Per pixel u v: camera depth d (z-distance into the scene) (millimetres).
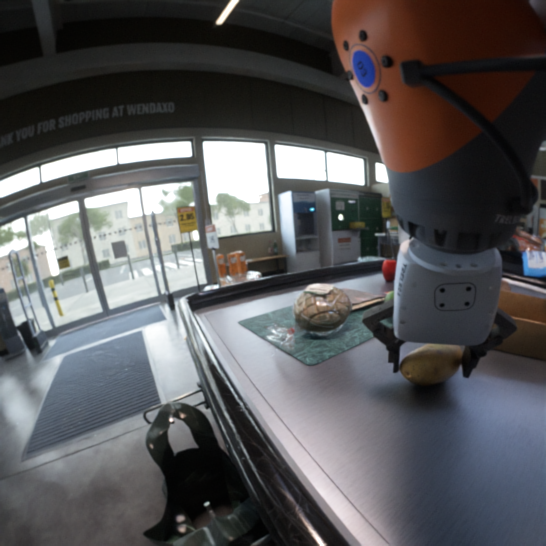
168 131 3305
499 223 117
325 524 131
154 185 3609
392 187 150
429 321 218
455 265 165
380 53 71
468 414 238
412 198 136
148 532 429
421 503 161
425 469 188
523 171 68
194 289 4719
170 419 520
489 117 71
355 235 5559
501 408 235
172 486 568
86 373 2090
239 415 224
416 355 279
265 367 367
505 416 223
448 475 178
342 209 5119
